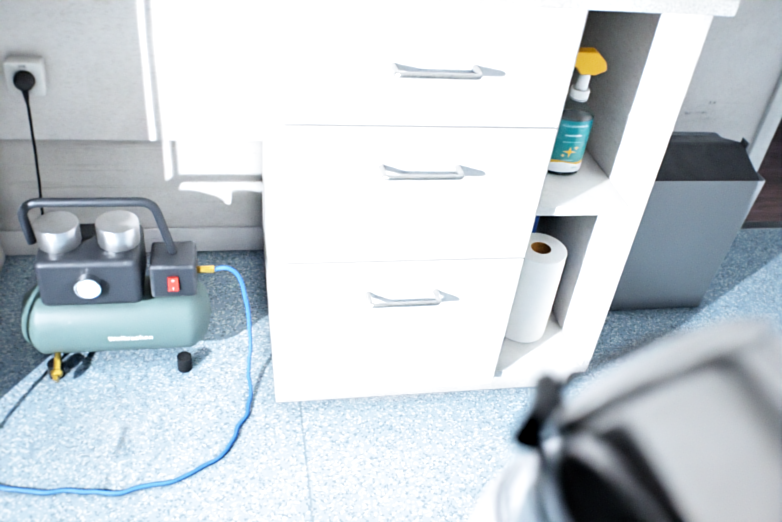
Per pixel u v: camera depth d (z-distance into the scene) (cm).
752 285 217.4
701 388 17.2
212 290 190.3
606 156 153.4
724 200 183.1
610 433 17.3
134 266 149.5
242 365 171.6
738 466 16.2
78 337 156.4
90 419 155.4
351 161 123.5
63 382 162.2
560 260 159.6
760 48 196.4
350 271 137.3
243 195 195.0
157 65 166.6
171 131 176.6
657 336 24.7
